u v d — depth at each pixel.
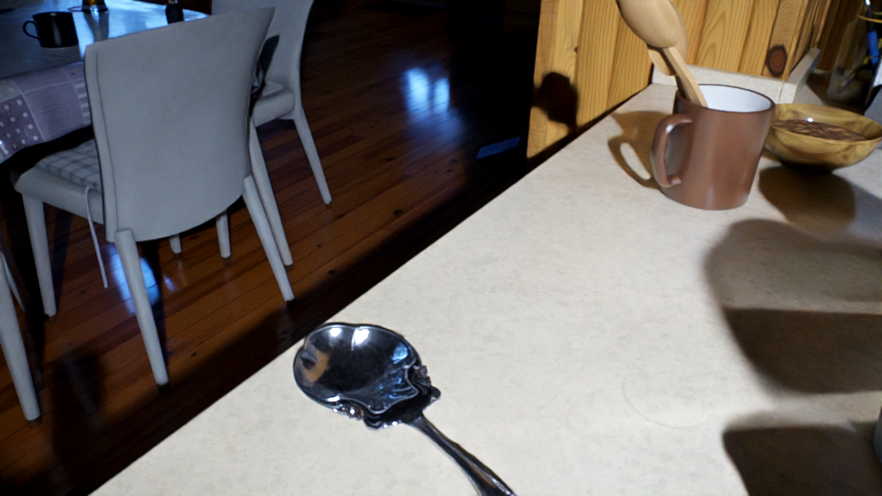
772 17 0.858
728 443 0.363
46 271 1.829
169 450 0.349
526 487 0.334
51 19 1.568
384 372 0.400
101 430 1.561
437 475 0.339
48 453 1.498
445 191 2.720
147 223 1.580
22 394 1.525
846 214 0.606
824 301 0.484
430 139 3.215
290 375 0.401
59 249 2.255
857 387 0.404
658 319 0.459
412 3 6.155
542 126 1.090
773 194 0.639
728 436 0.367
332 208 2.565
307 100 3.675
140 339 1.853
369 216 2.516
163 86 1.431
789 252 0.544
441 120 3.450
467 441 0.359
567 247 0.542
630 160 0.703
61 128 1.422
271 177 2.795
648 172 0.677
